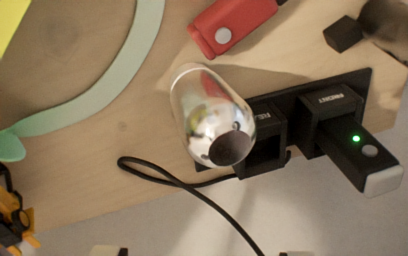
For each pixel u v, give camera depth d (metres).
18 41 0.247
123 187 0.343
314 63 0.331
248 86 0.323
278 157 0.335
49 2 0.239
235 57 0.303
